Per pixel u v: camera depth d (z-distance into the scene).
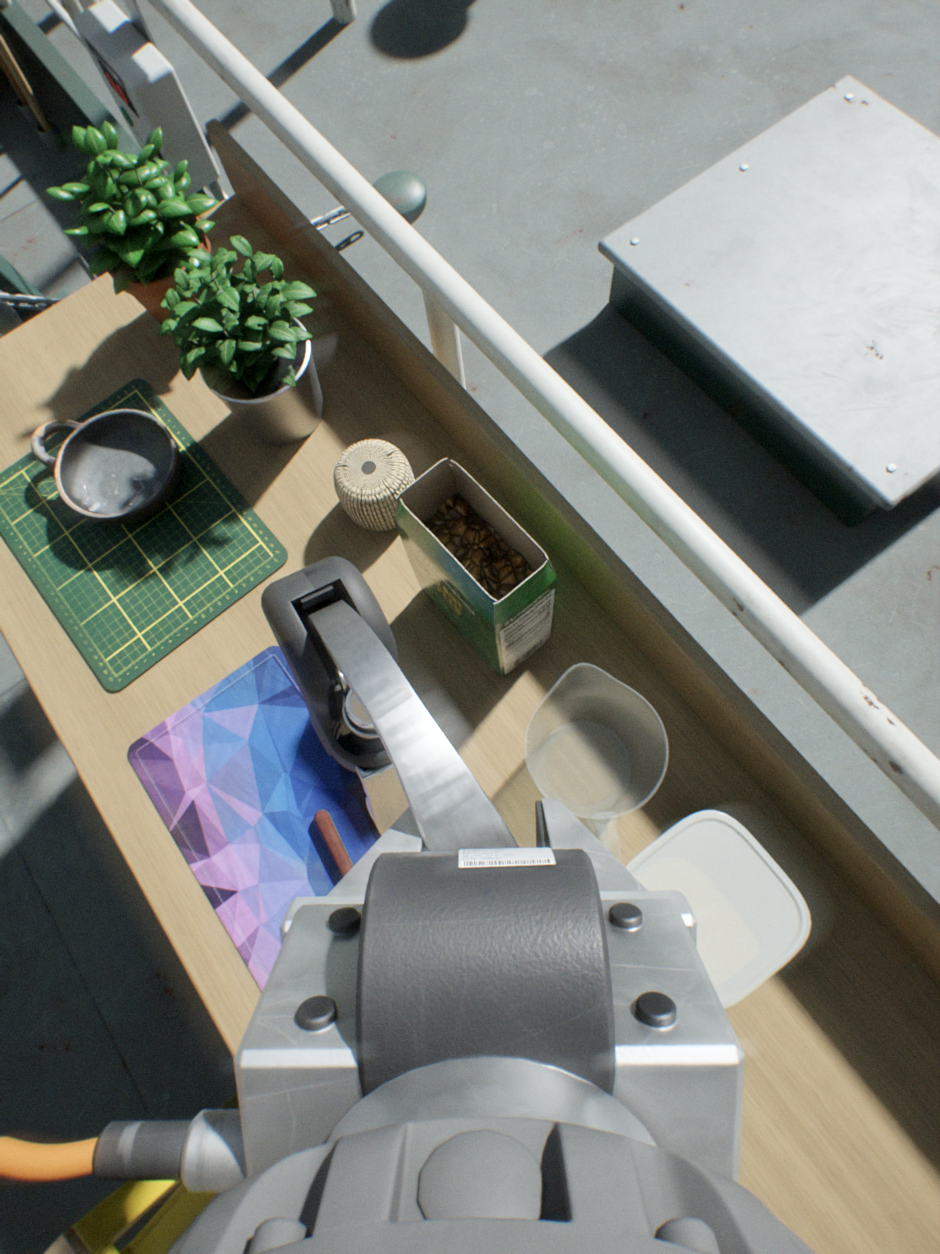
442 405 0.717
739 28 2.062
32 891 1.492
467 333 0.658
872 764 1.427
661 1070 0.105
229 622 0.724
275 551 0.740
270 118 0.752
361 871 0.183
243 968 0.624
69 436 0.749
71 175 2.113
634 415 1.711
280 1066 0.107
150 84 0.910
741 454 1.656
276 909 0.635
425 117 2.063
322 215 1.985
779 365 1.499
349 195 0.707
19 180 2.126
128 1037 1.392
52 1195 1.322
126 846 0.665
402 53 2.150
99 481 0.767
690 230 1.624
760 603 0.543
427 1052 0.105
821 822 0.562
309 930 0.136
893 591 1.529
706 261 1.594
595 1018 0.104
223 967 0.626
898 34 2.003
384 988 0.107
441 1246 0.057
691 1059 0.105
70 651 0.729
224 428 0.795
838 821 0.536
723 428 1.680
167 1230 1.161
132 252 0.700
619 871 0.178
